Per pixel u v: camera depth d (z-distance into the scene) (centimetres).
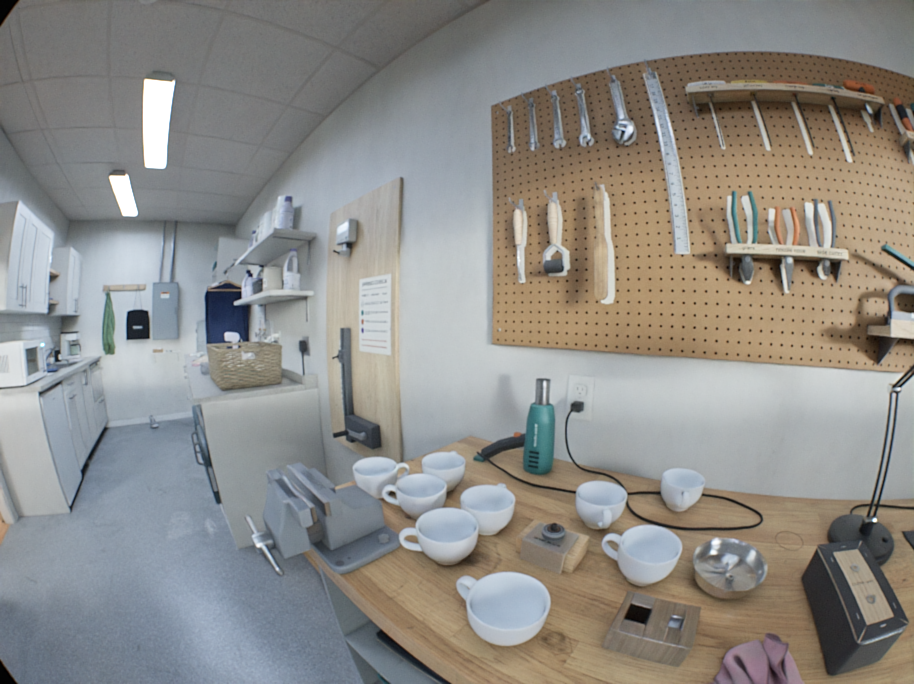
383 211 121.4
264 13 68.4
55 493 71.1
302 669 66.9
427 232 108.4
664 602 25.0
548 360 82.4
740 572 27.1
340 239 135.9
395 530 49.3
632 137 59.6
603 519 43.0
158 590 73.4
